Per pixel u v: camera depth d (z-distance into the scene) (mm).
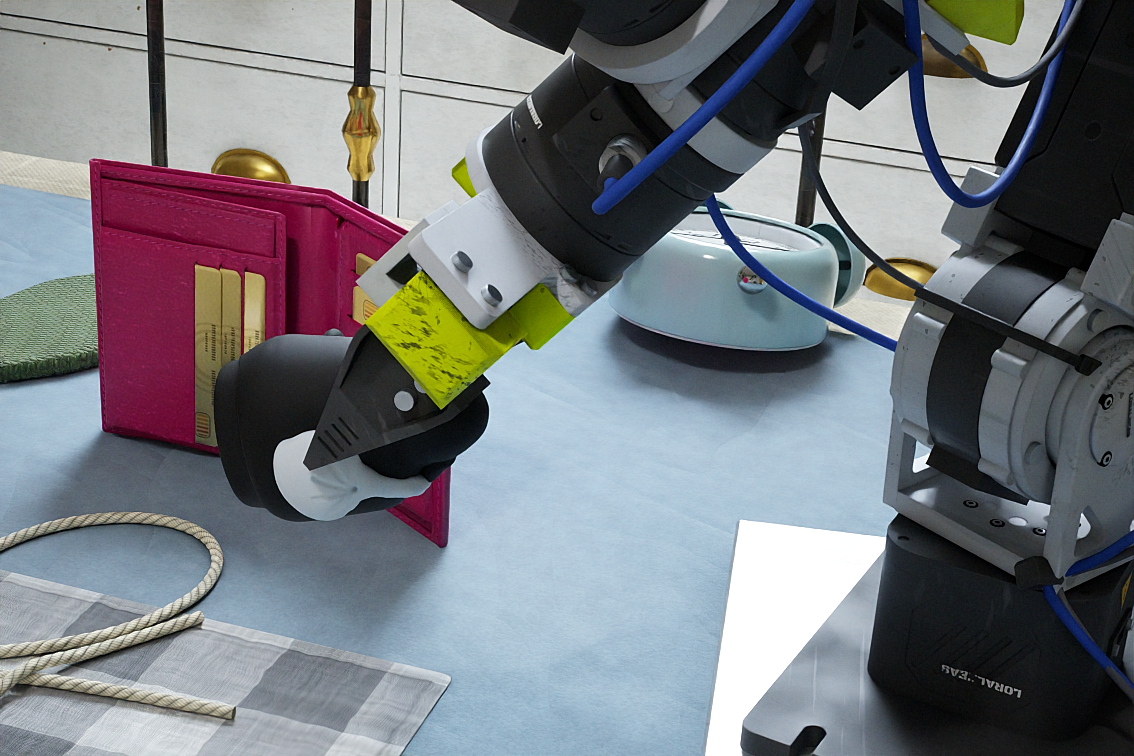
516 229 526
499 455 905
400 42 2245
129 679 726
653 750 706
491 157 537
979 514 690
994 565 676
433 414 526
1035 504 699
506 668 748
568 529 847
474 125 2258
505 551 827
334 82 2291
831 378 1001
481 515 854
